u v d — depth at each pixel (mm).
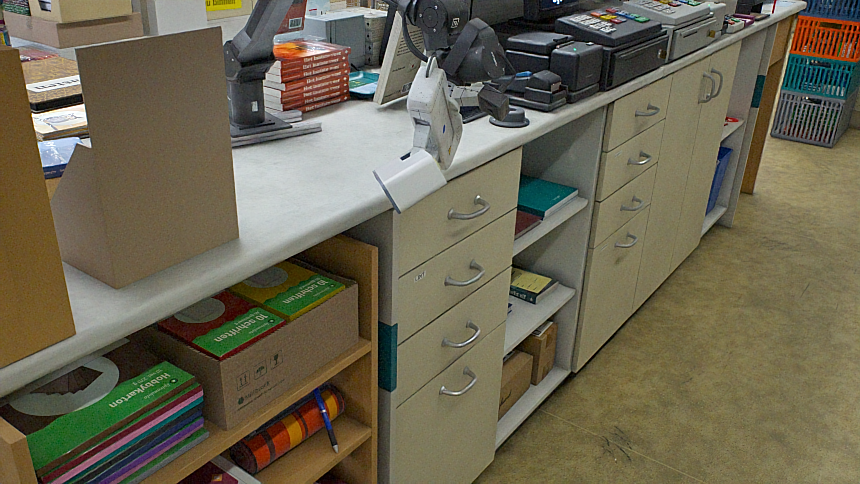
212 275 992
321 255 1370
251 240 1082
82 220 934
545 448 2223
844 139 5149
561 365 2407
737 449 2248
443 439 1739
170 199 971
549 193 2105
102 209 895
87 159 877
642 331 2829
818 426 2358
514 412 2200
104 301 916
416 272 1433
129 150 902
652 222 2634
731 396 2483
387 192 966
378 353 1434
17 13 3266
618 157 2166
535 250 2316
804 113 4967
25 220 768
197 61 945
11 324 788
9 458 846
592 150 2088
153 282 962
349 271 1339
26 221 769
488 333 1786
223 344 1126
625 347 2727
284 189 1262
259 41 1388
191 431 1105
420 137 1057
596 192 2147
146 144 918
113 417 992
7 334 785
